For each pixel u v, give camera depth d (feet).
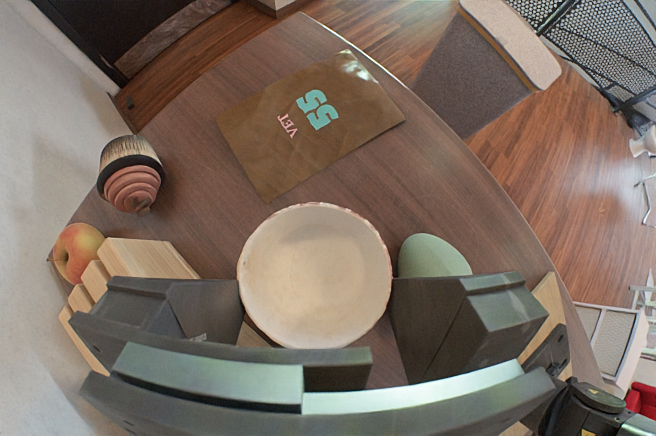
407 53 4.183
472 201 0.725
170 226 0.689
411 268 0.556
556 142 4.080
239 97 0.752
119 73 3.595
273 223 0.452
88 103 2.358
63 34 2.054
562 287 0.689
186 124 0.736
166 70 4.009
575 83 4.504
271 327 0.426
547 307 0.645
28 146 0.875
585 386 0.335
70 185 1.151
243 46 0.785
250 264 0.457
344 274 0.549
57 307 0.590
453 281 0.215
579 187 3.949
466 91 2.639
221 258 0.681
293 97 0.716
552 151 4.034
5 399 0.191
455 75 2.626
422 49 4.222
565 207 3.853
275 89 0.723
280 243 0.543
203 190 0.707
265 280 0.520
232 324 0.369
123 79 3.783
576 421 0.250
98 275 0.394
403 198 0.719
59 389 0.377
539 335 0.629
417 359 0.280
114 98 3.877
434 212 0.715
